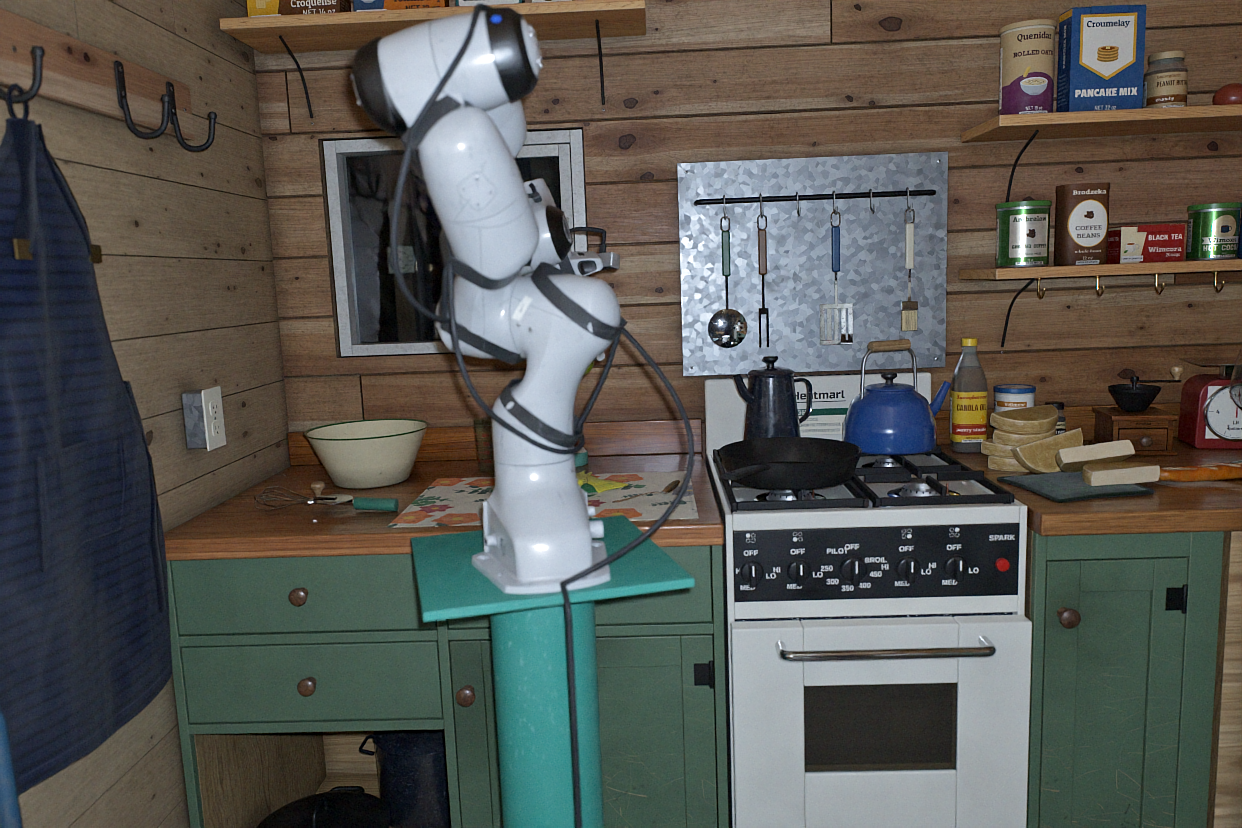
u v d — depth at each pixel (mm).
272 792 1971
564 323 1162
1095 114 1798
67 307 1234
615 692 1603
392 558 1573
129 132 1549
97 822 1399
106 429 1317
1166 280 2064
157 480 1600
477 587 1159
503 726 1271
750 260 2075
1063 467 1693
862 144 2043
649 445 2137
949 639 1539
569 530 1165
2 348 1120
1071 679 1565
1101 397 2108
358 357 2151
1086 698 1577
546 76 2043
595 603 1573
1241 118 1830
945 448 2075
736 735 1577
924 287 2071
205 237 1802
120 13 1533
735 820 1608
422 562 1273
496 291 1164
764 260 2010
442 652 1595
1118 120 1799
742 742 1578
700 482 1832
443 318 1187
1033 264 1904
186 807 1659
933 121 2031
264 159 2090
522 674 1234
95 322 1287
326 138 2080
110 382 1323
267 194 2101
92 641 1311
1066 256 1929
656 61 2031
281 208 2105
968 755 1568
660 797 1629
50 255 1206
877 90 2024
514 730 1255
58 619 1199
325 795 1956
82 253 1260
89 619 1308
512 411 1200
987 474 1804
